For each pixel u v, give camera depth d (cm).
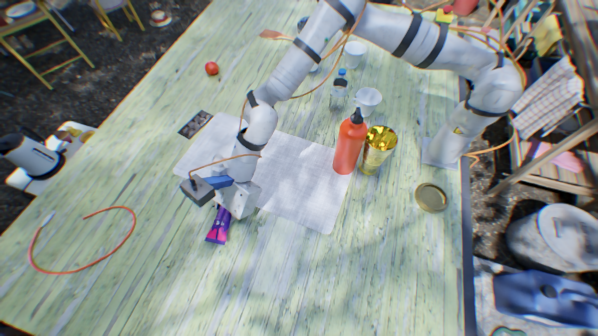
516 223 154.0
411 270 67.7
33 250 71.2
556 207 139.4
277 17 130.1
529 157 152.7
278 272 67.7
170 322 62.1
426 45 55.7
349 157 73.2
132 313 63.1
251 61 112.4
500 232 160.6
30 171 128.2
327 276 67.1
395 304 63.7
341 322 61.8
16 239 72.8
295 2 137.4
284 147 88.4
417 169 83.6
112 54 254.5
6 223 166.1
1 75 238.7
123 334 60.9
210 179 60.2
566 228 133.4
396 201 77.9
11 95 221.4
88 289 66.0
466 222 74.6
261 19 129.2
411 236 72.4
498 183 178.2
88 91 228.9
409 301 64.0
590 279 146.2
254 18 129.7
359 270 67.8
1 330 89.0
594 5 146.2
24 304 64.3
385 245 71.1
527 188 176.0
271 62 111.9
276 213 76.1
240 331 61.0
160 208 77.3
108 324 62.0
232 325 61.7
